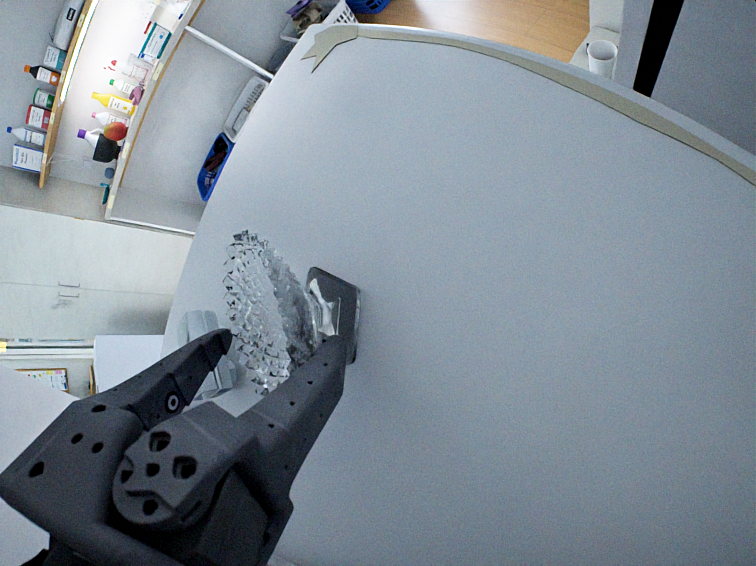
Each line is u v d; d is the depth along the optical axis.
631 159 0.073
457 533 0.098
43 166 0.953
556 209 0.090
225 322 0.214
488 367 0.101
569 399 0.083
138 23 0.936
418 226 0.123
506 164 0.102
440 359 0.113
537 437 0.087
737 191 0.051
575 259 0.086
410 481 0.114
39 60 0.733
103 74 1.000
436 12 1.072
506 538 0.086
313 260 0.159
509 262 0.100
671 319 0.064
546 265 0.092
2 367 0.256
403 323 0.124
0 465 0.187
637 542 0.057
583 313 0.083
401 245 0.128
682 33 0.069
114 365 1.429
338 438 0.140
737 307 0.051
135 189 1.609
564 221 0.089
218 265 0.229
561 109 0.088
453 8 1.017
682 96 0.097
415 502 0.111
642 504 0.060
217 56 1.351
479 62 0.109
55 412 0.331
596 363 0.079
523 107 0.097
